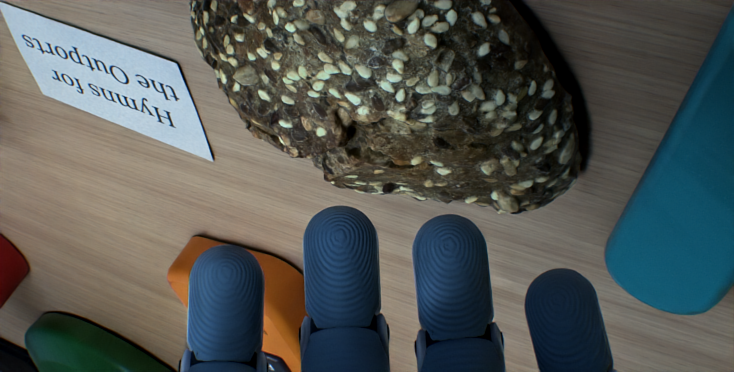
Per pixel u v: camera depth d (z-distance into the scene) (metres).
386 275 0.441
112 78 0.431
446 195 0.315
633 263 0.329
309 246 0.212
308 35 0.280
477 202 0.318
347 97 0.286
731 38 0.245
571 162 0.308
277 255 0.478
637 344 0.384
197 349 0.204
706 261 0.310
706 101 0.263
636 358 0.392
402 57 0.274
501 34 0.276
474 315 0.200
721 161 0.276
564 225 0.353
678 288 0.327
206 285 0.205
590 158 0.321
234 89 0.312
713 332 0.355
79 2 0.402
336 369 0.203
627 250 0.326
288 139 0.307
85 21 0.410
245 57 0.301
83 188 0.534
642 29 0.272
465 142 0.291
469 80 0.275
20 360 0.852
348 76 0.282
